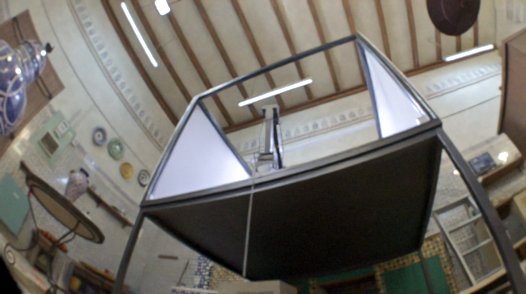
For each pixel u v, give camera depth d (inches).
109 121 116.73
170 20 140.72
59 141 76.41
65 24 86.29
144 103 155.46
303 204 35.33
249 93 183.29
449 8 72.62
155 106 167.82
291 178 30.67
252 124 186.46
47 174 63.96
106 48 122.52
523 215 46.89
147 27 142.23
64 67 86.25
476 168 82.64
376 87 65.85
